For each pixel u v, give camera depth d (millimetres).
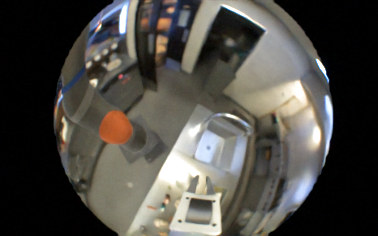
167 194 429
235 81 1905
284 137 1162
